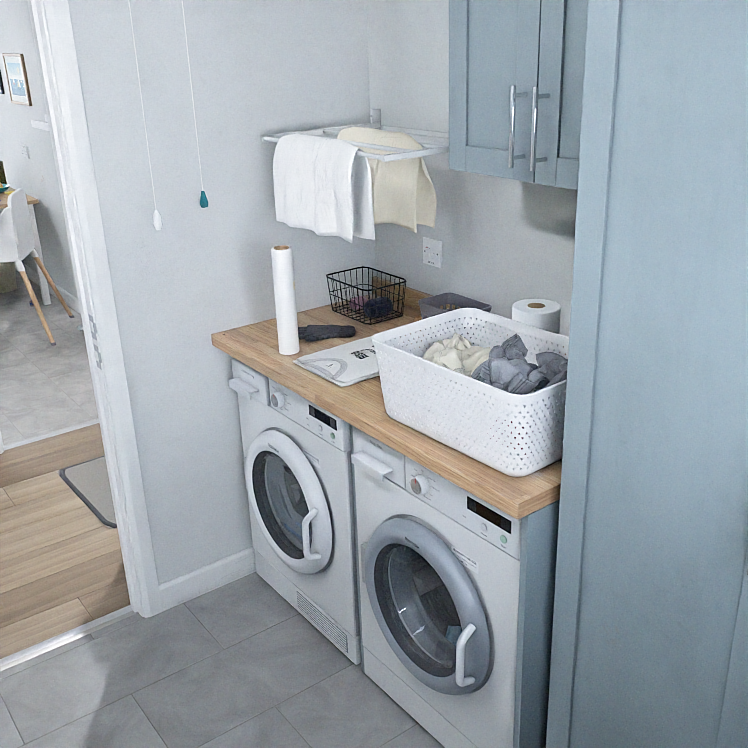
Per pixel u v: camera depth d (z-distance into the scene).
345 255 2.874
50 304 6.058
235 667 2.567
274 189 2.460
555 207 2.242
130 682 2.522
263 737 2.311
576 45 1.681
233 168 2.536
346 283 2.686
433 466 1.864
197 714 2.396
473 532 1.895
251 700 2.439
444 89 2.465
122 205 2.367
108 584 2.973
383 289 2.814
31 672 2.575
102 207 2.336
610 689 1.718
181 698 2.455
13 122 6.010
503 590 1.858
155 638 2.701
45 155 5.607
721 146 1.234
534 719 1.933
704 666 1.506
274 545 2.679
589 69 1.374
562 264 2.272
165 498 2.723
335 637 2.596
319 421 2.323
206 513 2.835
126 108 2.298
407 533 2.032
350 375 2.253
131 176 2.359
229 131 2.495
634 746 1.704
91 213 2.307
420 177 2.354
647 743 1.672
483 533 1.857
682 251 1.330
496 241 2.451
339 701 2.424
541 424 1.717
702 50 1.221
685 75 1.251
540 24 1.733
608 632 1.681
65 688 2.508
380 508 2.188
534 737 1.956
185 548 2.824
